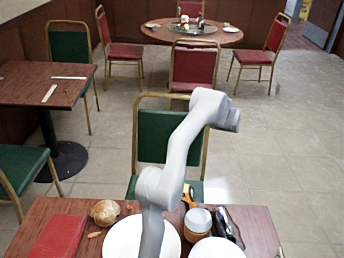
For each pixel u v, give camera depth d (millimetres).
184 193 924
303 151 2603
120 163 2350
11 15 2245
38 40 2714
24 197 2001
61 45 2606
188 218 858
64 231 941
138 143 1506
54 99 1703
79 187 2104
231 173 2307
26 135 2560
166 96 1383
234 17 4814
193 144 1480
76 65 2172
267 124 2974
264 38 5010
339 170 2400
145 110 1420
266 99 3465
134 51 3355
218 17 4818
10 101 1659
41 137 2604
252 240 946
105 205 963
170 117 1420
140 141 1497
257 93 3596
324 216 1976
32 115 2662
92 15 4551
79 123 2828
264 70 4284
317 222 1930
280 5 4692
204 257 737
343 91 3770
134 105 1420
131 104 3204
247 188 2172
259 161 2453
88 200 1059
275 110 3239
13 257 860
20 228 946
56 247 891
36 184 2110
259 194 2125
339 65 4632
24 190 1496
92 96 3324
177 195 478
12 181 1503
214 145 2619
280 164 2431
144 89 3544
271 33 3428
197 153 1503
